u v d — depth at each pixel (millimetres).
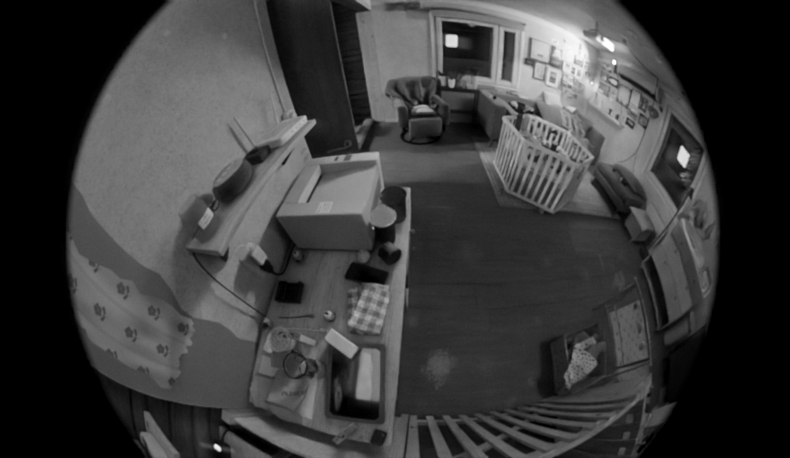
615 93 1190
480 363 1085
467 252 1592
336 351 564
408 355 1181
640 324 542
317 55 660
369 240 725
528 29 1417
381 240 754
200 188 382
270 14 396
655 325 667
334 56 683
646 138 897
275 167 492
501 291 1360
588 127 1899
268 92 576
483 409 894
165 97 171
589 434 174
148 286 211
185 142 294
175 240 308
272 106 592
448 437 813
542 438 631
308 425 419
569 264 1386
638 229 1168
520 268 1446
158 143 206
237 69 378
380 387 489
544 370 950
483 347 1146
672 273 537
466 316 1291
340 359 548
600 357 736
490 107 2159
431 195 2020
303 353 571
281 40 540
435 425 689
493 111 2087
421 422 798
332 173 855
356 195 715
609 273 1231
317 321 638
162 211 261
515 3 948
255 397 454
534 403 777
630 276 1128
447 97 2798
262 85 529
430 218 1840
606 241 1440
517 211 1801
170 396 166
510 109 2105
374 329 584
